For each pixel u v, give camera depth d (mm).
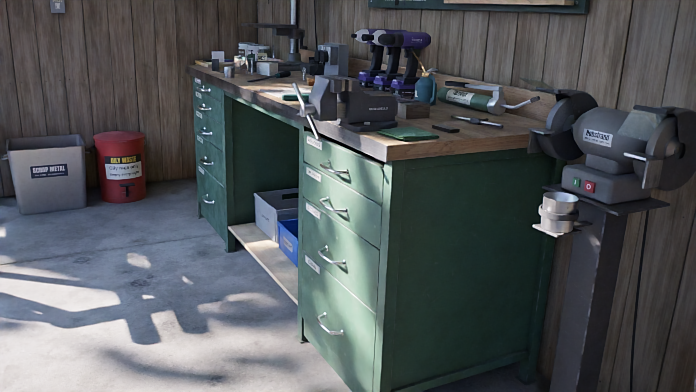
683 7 1516
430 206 1696
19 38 3646
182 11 4043
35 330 2323
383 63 2816
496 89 2017
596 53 1768
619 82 1710
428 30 2495
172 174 4315
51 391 1962
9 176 3830
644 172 1297
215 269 2920
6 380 2009
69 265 2908
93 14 3798
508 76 2107
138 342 2268
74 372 2069
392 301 1703
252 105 2536
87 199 3887
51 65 3768
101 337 2292
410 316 1775
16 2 3587
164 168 4277
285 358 2198
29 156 3477
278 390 2012
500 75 2142
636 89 1664
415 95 2203
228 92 2825
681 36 1529
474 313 1897
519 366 2193
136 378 2049
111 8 3837
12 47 3642
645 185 1302
